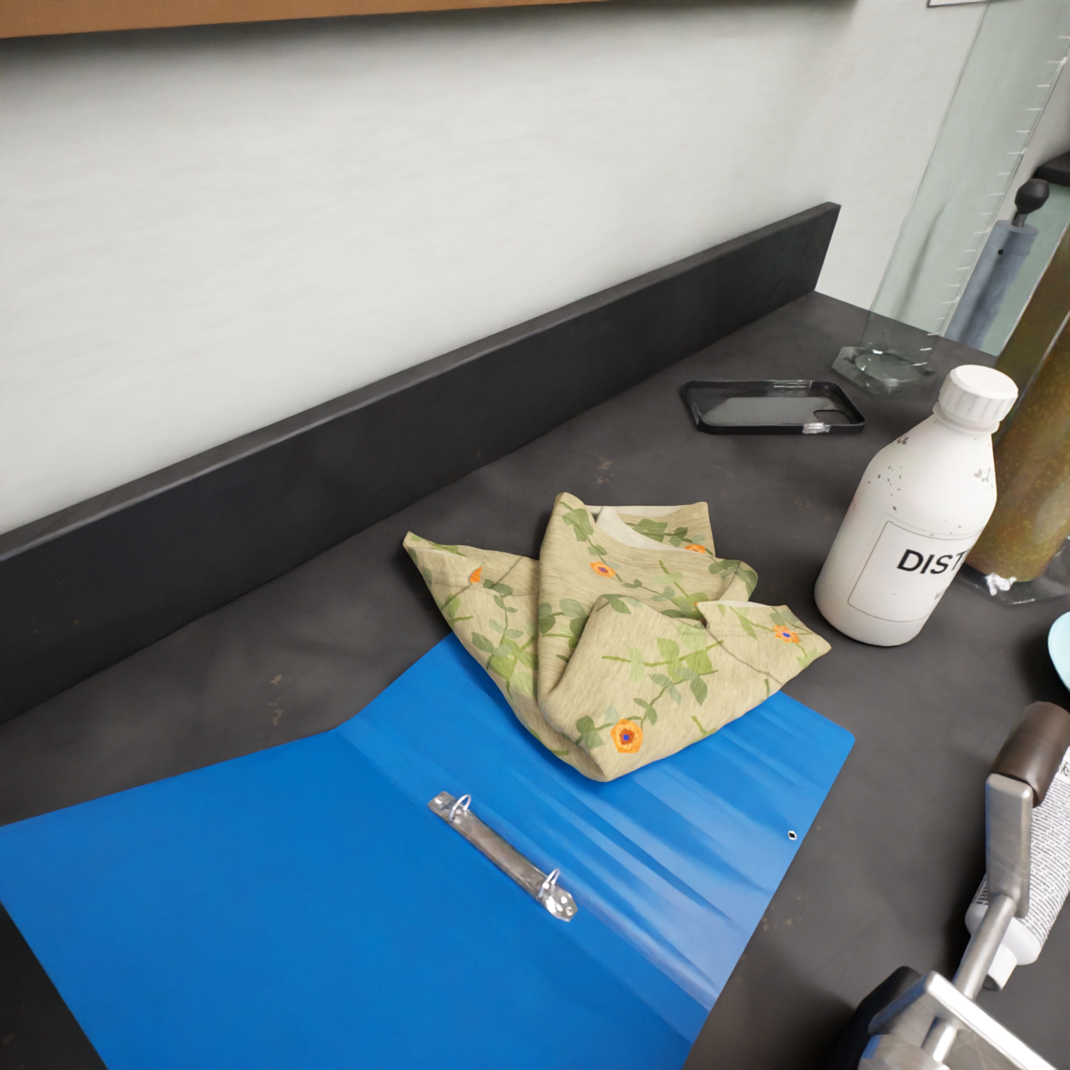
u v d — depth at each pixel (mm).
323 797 328
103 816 266
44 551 349
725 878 333
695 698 386
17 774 359
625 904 324
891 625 432
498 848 336
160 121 313
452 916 293
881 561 409
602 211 553
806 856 345
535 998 271
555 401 596
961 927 323
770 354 737
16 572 344
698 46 537
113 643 404
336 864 293
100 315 335
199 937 237
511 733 387
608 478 567
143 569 394
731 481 571
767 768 377
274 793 317
